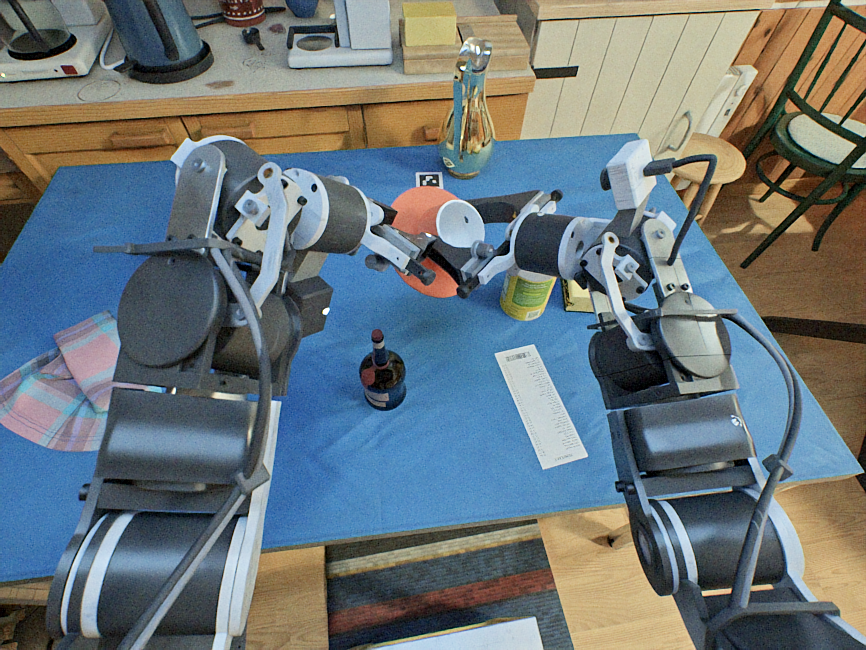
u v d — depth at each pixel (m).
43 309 0.711
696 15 1.063
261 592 1.171
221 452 0.216
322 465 0.573
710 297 0.743
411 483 0.562
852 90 1.736
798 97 1.532
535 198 0.451
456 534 1.254
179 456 0.211
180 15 0.884
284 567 1.205
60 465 0.569
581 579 1.198
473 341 0.686
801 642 0.216
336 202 0.306
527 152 0.973
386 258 0.352
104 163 1.005
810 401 0.635
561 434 0.601
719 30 1.101
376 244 0.339
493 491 0.557
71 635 0.196
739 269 1.859
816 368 1.587
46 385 0.631
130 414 0.211
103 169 0.920
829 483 1.354
